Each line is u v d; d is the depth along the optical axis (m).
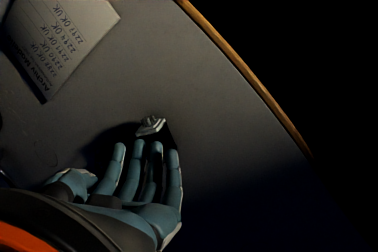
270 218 0.332
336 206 0.295
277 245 0.362
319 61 0.952
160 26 0.239
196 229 0.382
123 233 0.052
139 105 0.290
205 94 0.264
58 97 0.317
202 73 0.253
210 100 0.266
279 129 0.262
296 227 0.331
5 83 0.334
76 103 0.314
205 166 0.311
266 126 0.265
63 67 0.284
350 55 0.901
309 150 0.267
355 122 1.032
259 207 0.326
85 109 0.314
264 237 0.357
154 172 0.184
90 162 0.364
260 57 1.016
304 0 0.851
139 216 0.071
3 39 0.286
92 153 0.352
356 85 0.952
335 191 0.284
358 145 1.082
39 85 0.309
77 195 0.090
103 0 0.231
